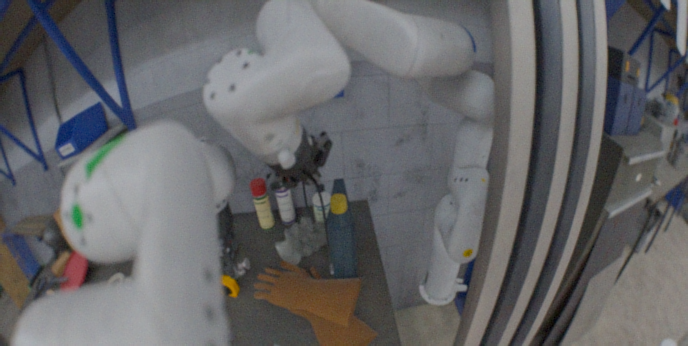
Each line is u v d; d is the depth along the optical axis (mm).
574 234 323
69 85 713
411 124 1042
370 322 686
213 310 108
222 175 327
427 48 288
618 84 530
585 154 261
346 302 673
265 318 708
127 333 61
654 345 592
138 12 677
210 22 772
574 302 925
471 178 478
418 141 1080
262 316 713
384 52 315
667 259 1049
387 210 1233
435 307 1627
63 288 626
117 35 689
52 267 683
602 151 667
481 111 407
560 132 253
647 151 563
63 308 57
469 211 471
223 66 227
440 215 604
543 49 212
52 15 420
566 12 197
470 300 369
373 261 880
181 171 127
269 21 234
